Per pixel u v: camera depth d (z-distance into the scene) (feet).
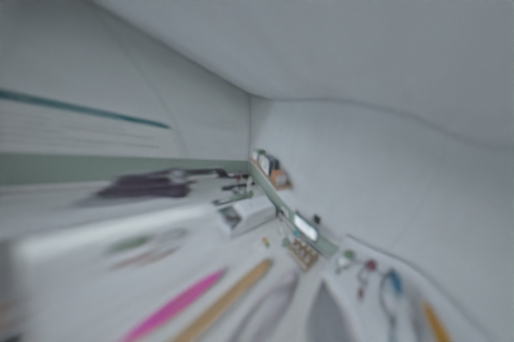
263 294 2.007
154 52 3.452
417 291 1.930
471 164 1.485
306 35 0.828
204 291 2.093
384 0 0.550
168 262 2.397
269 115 3.777
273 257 2.457
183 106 3.690
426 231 1.874
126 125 3.505
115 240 2.709
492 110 0.902
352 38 0.695
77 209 3.199
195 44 2.283
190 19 1.609
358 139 2.282
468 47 0.597
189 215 3.073
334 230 2.748
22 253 2.648
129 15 2.787
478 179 1.468
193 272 2.273
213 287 2.134
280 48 1.082
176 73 3.574
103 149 3.529
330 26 0.703
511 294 1.560
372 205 2.288
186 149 3.925
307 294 2.135
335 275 1.903
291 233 3.206
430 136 1.756
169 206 3.272
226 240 2.620
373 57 0.761
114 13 3.212
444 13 0.535
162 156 3.813
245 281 2.058
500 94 0.784
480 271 1.613
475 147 1.448
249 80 2.587
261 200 3.292
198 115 3.820
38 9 3.107
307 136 2.810
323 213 2.821
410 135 1.901
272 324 1.803
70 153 3.458
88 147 3.476
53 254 2.609
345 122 2.358
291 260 2.507
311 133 2.747
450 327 1.800
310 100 2.722
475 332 1.689
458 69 0.670
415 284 1.930
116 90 3.380
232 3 1.016
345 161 2.432
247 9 0.968
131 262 2.444
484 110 0.908
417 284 1.914
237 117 4.258
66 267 2.473
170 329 1.944
